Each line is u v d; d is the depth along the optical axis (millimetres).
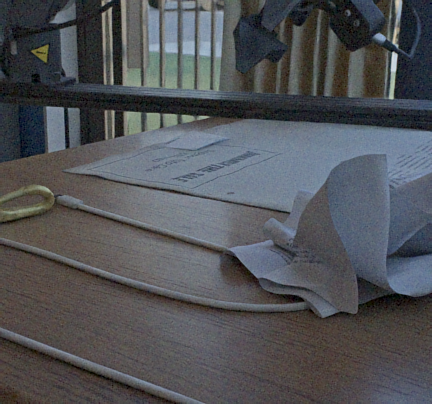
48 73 887
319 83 1372
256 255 403
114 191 548
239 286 383
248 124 801
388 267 368
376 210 349
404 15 1231
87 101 875
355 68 1321
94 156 652
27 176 584
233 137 736
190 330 335
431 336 334
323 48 1363
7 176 583
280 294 374
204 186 561
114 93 862
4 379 294
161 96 850
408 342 328
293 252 422
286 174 597
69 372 299
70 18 2012
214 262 415
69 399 280
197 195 540
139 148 685
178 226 473
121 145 696
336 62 1355
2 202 472
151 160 631
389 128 793
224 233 462
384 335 334
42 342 323
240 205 519
